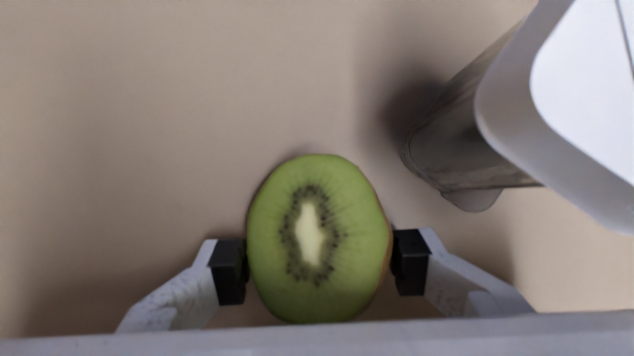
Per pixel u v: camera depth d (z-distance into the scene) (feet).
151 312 0.276
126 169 0.468
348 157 0.468
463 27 0.481
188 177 0.467
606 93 0.186
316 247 0.341
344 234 0.332
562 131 0.184
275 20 0.482
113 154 0.470
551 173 0.221
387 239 0.311
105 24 0.483
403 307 0.454
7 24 0.484
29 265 0.460
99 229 0.463
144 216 0.464
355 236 0.326
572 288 0.455
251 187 0.466
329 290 0.321
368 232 0.321
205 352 0.209
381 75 0.476
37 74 0.478
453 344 0.203
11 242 0.462
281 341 0.214
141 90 0.476
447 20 0.481
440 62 0.477
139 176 0.468
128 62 0.479
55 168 0.469
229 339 0.219
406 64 0.477
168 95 0.475
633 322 0.210
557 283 0.455
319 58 0.478
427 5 0.483
